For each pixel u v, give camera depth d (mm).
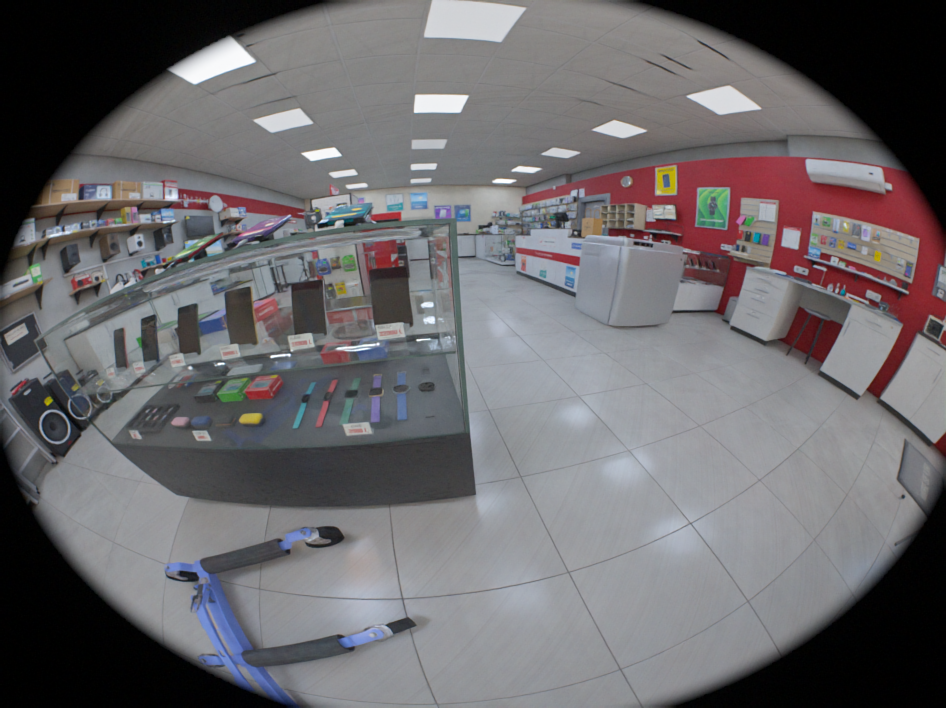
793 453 753
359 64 723
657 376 1507
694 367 1595
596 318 2472
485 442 1073
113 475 509
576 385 1452
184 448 429
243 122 1125
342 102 1387
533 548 616
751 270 1846
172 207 1710
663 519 648
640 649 202
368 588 459
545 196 6459
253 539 535
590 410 1245
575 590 457
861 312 839
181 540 407
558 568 539
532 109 1935
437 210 7686
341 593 424
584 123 2207
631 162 3477
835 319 1324
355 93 1248
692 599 325
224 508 620
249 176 2966
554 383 1477
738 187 1818
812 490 524
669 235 3304
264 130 1506
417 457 584
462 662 231
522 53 725
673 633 225
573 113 1932
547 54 707
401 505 774
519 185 7383
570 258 3126
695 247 2939
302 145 2355
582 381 1487
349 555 564
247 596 310
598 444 1031
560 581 494
